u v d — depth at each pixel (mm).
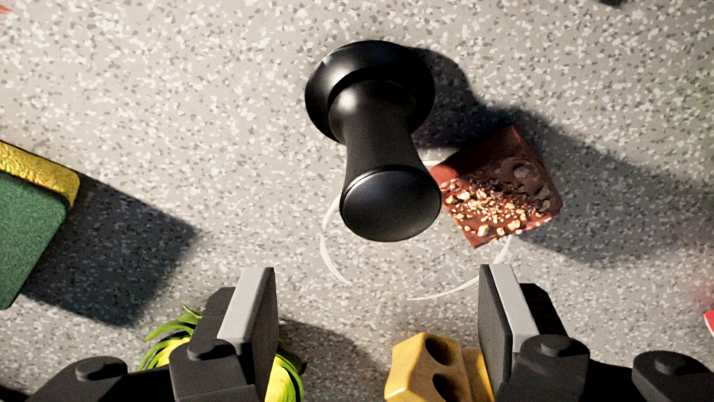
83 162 399
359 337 501
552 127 406
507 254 463
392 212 301
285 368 481
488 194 391
